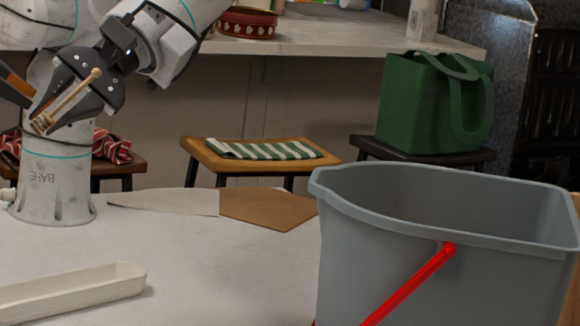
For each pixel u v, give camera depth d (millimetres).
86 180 2050
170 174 3862
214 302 1780
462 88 3589
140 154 3787
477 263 1412
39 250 1898
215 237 2064
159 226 2084
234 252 2003
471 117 3643
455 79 3465
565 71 5265
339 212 1484
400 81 3544
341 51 3666
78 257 1890
